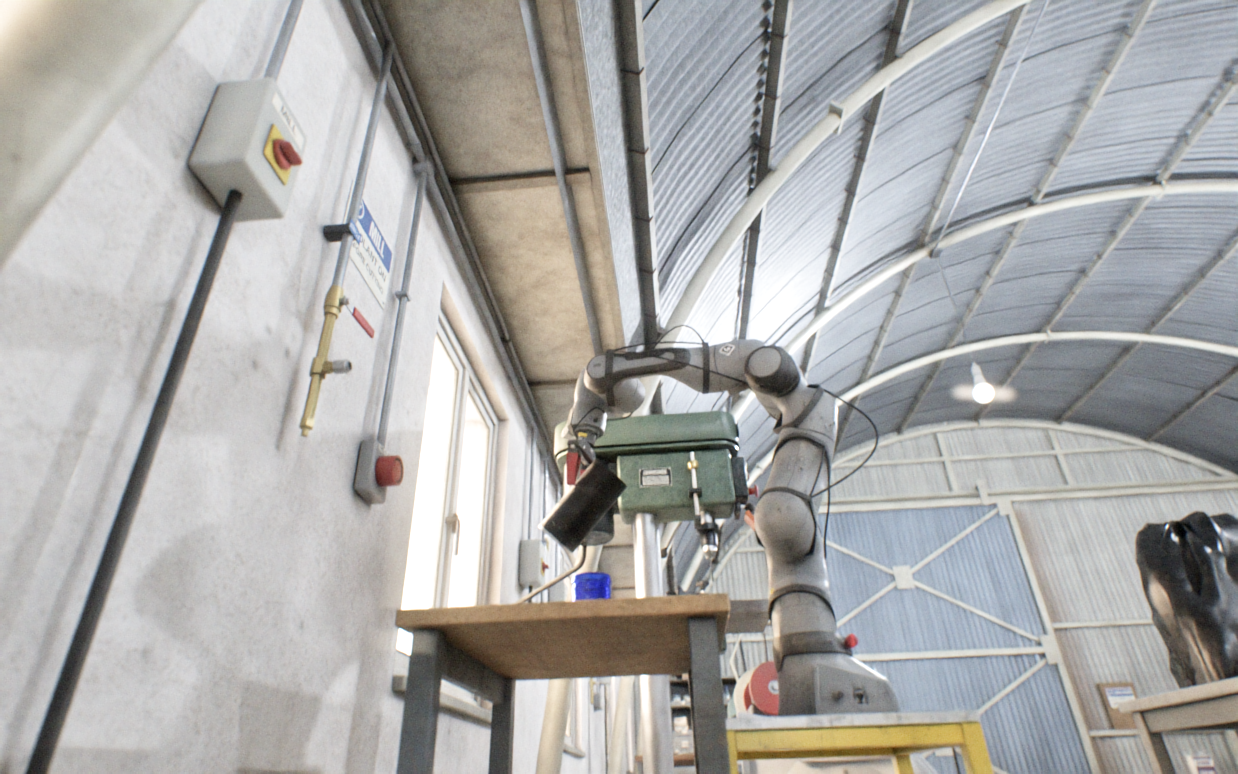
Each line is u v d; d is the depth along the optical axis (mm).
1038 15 4724
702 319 4194
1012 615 9143
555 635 1095
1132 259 7565
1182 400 9422
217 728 948
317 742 1203
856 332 7419
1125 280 7869
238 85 1040
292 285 1226
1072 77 5380
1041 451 10322
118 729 782
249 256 1101
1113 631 9069
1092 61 5310
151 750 828
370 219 1582
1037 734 8442
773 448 8157
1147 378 9291
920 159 5408
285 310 1197
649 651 1236
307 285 1279
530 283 2566
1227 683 1666
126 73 509
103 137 820
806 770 2367
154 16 524
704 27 2549
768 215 4273
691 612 984
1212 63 5530
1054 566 9554
